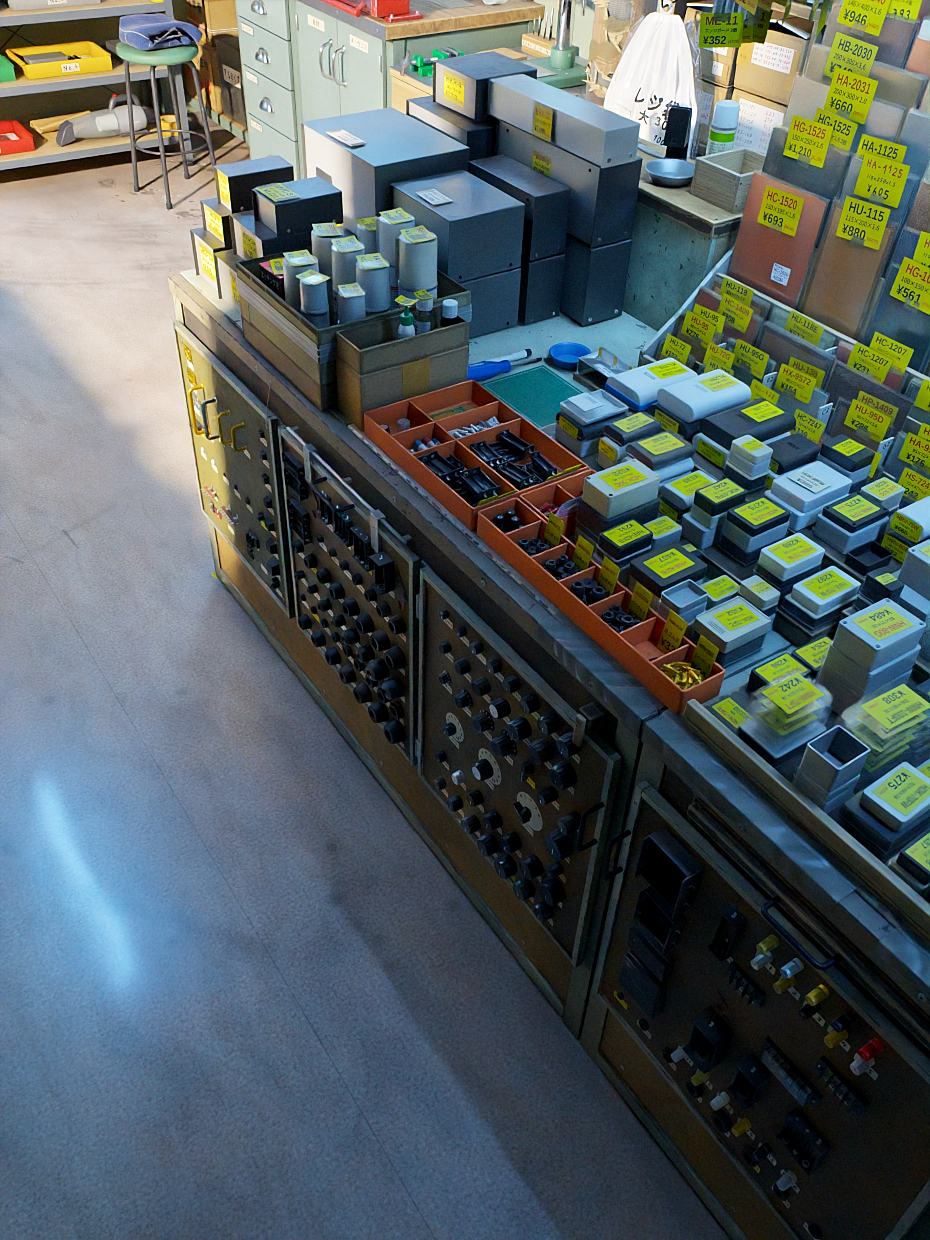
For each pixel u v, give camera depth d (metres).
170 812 2.046
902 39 1.539
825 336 1.654
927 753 1.190
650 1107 1.592
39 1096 1.639
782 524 1.391
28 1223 1.510
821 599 1.294
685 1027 1.385
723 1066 1.339
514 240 1.857
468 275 1.845
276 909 1.892
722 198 1.802
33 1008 1.744
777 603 1.323
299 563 2.017
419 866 1.969
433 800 1.900
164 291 3.748
